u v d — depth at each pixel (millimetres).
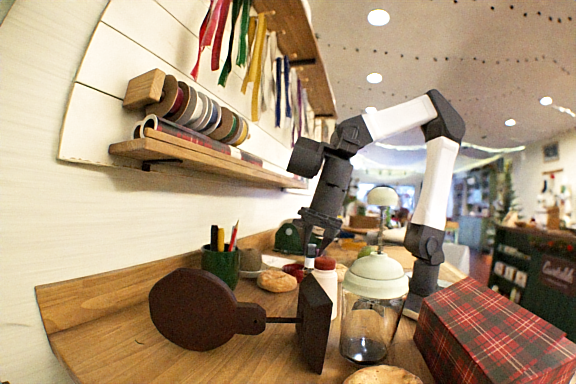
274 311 374
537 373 66
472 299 199
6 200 129
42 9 114
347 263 719
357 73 2069
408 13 1116
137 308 300
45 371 125
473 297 201
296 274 550
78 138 217
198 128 387
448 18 1032
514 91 1544
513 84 1441
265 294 448
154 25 302
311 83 1243
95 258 261
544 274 944
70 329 180
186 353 221
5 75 101
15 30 90
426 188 422
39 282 163
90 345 171
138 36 277
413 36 1342
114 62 248
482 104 2069
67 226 218
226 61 479
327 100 1465
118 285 281
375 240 1158
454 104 2288
